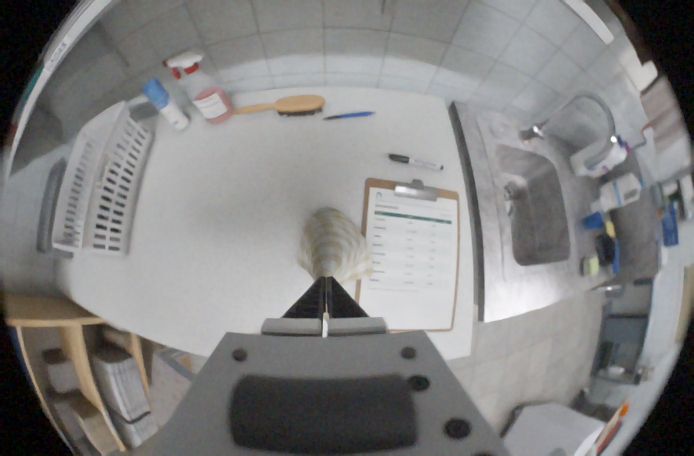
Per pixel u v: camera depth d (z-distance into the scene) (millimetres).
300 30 360
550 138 576
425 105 543
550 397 1134
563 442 399
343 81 542
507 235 480
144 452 134
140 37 212
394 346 80
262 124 503
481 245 481
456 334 431
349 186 481
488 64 403
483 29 298
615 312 1220
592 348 1238
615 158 372
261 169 479
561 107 346
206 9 234
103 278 391
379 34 376
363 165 493
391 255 453
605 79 209
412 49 412
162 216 444
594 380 1130
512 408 1133
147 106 473
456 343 427
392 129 517
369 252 433
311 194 474
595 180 573
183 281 419
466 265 462
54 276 339
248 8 270
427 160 506
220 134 494
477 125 542
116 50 192
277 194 470
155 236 433
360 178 486
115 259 409
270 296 429
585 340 1261
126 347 603
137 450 124
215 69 430
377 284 441
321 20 336
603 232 523
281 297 430
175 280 418
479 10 248
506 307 447
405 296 439
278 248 448
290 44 399
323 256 233
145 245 426
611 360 899
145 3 124
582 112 413
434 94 569
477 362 1227
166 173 466
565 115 475
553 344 1257
